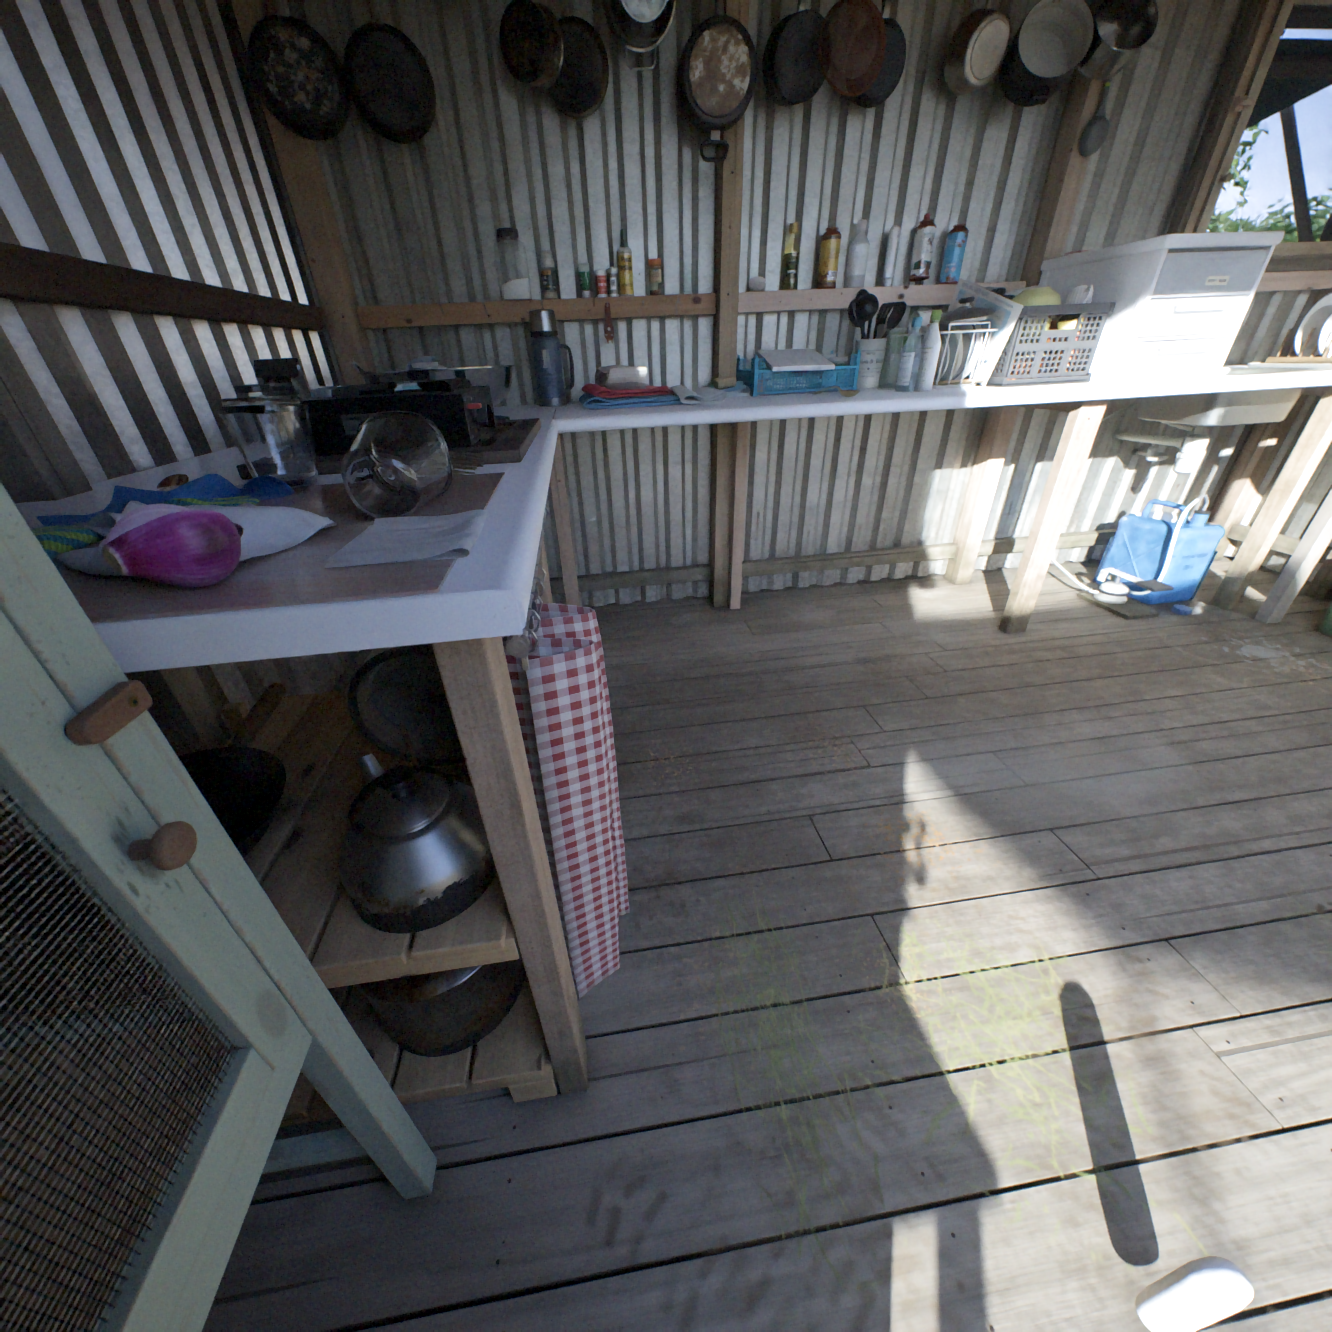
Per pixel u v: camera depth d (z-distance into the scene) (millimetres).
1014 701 1730
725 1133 806
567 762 643
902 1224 715
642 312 1888
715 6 1480
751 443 2224
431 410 861
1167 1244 689
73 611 326
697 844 1281
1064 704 1705
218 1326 663
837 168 1805
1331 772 1399
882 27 1495
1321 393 1873
